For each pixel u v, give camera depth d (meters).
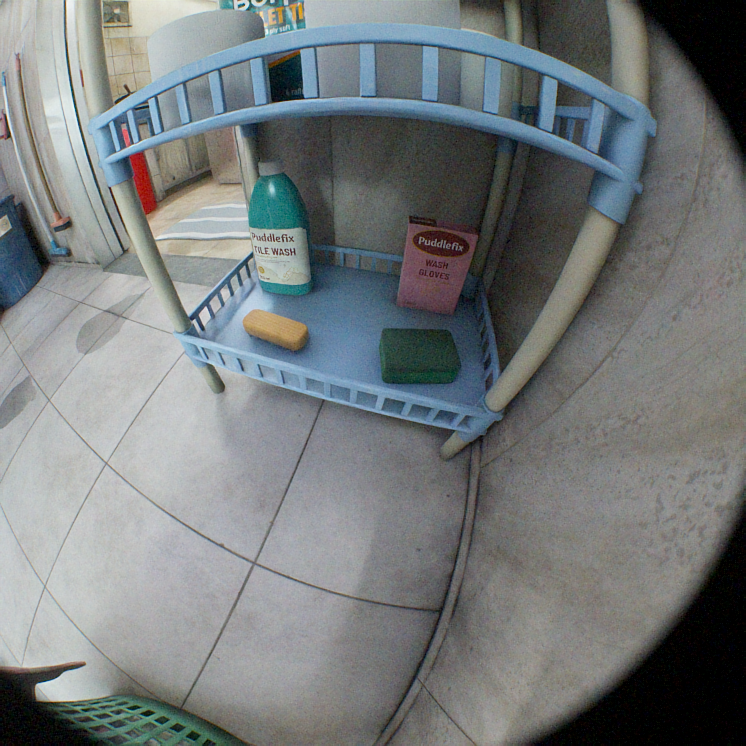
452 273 0.335
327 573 0.240
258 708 0.084
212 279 0.691
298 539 0.274
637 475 0.055
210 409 0.418
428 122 0.274
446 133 0.275
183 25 0.085
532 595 0.083
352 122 0.311
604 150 0.059
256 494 0.319
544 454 0.162
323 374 0.274
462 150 0.283
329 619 0.194
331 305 0.415
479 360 0.320
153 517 0.284
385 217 0.407
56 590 0.144
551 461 0.148
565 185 0.165
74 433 0.371
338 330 0.376
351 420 0.394
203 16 0.084
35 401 0.418
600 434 0.101
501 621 0.091
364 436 0.374
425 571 0.226
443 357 0.290
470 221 0.353
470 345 0.340
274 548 0.266
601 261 0.093
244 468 0.347
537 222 0.238
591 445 0.106
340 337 0.367
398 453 0.349
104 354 0.523
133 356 0.513
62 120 0.433
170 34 0.089
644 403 0.067
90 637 0.106
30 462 0.306
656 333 0.064
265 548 0.266
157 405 0.424
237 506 0.306
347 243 0.469
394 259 0.442
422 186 0.347
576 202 0.150
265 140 0.370
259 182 0.317
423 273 0.351
